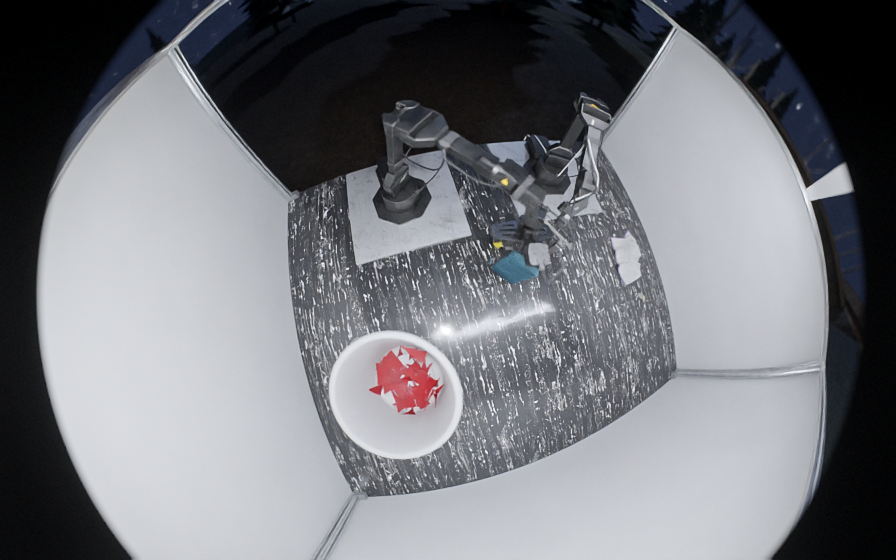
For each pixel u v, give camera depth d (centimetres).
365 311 78.5
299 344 75.4
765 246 20.1
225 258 43.3
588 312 81.5
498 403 75.2
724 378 43.7
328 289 79.2
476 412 74.4
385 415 64.7
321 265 80.5
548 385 76.7
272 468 36.4
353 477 67.6
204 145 27.5
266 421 43.8
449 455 71.3
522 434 73.4
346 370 52.7
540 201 44.9
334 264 80.8
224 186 41.3
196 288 31.0
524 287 82.0
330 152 186.2
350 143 188.3
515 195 46.3
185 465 10.6
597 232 87.3
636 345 80.1
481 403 75.0
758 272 26.3
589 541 23.8
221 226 41.6
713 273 52.4
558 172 80.6
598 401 75.9
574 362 78.3
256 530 16.3
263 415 43.6
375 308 78.8
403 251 81.5
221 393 31.7
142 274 13.0
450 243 83.5
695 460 25.2
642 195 83.1
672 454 35.4
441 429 50.4
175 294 23.6
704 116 26.5
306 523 33.5
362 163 184.2
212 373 30.9
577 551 22.3
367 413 58.6
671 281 79.1
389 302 79.4
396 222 81.9
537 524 38.0
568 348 79.0
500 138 194.3
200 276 32.8
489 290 81.3
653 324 81.9
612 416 74.9
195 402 22.4
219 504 12.5
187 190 25.5
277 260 72.1
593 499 38.7
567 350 78.9
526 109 205.5
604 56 288.2
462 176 88.5
